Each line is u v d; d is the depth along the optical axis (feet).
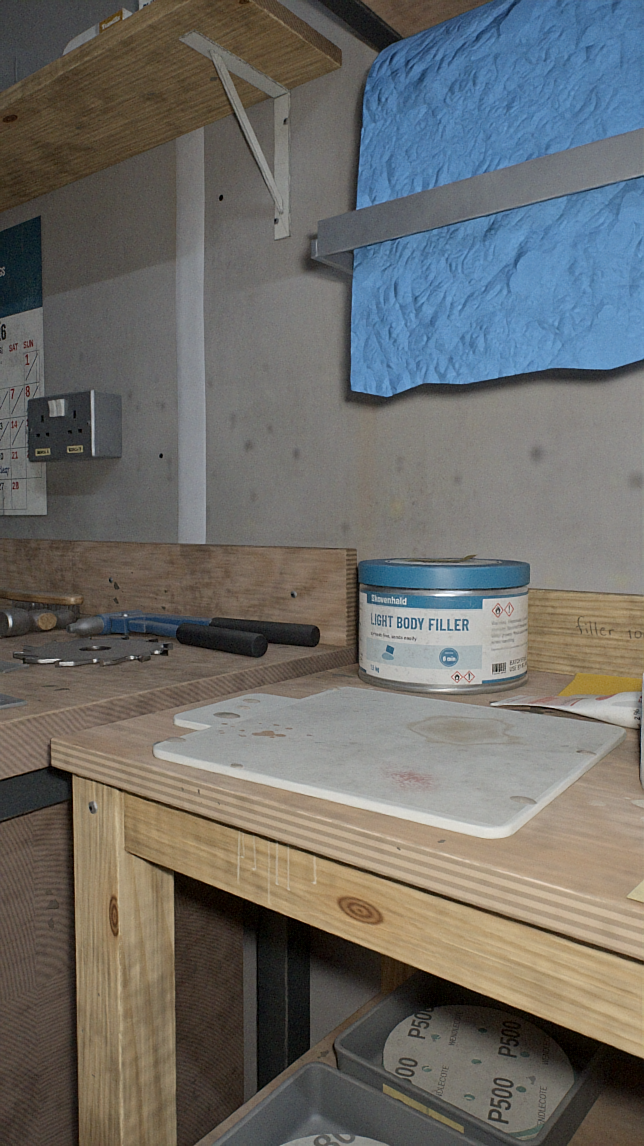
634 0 1.506
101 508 3.567
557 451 2.275
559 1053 2.163
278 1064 2.698
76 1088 2.175
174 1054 1.676
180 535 3.254
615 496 2.181
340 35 2.663
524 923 1.039
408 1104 1.933
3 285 3.936
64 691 2.011
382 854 1.108
